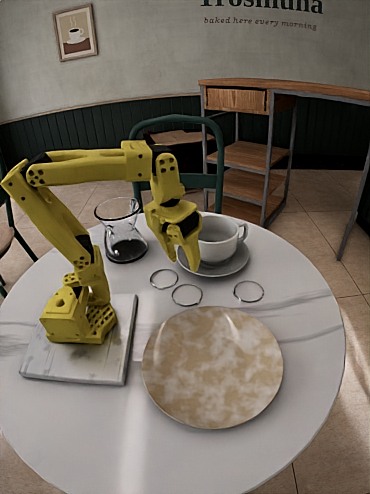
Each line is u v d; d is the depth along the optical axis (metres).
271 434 0.245
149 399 0.292
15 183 0.238
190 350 0.343
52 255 0.542
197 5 2.017
